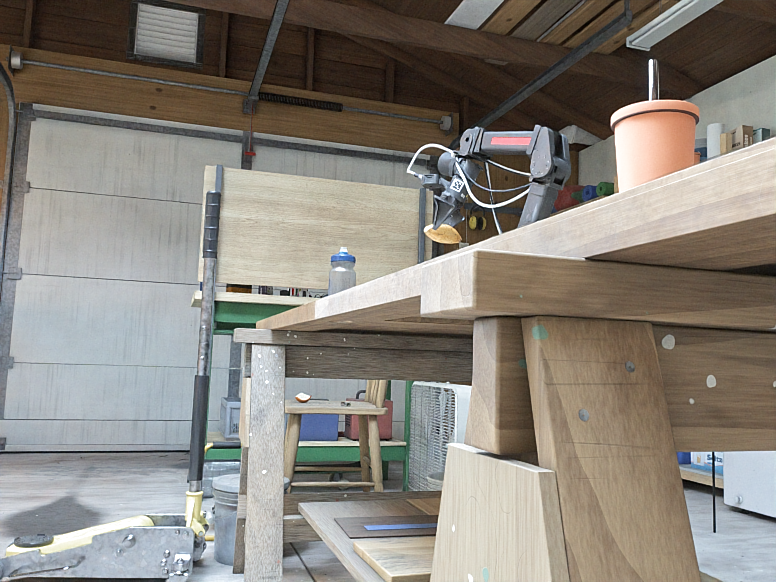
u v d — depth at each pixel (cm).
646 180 70.5
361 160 486.1
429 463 279.8
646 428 42.2
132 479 334.8
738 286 47.2
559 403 40.8
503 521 42.1
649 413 42.6
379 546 130.6
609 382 42.5
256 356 179.6
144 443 425.2
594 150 526.5
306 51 496.4
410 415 322.2
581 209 44.2
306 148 471.0
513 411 43.6
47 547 183.3
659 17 303.9
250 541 163.4
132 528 183.9
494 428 43.3
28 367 409.6
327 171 477.7
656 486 40.9
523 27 377.1
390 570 116.0
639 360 43.8
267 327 187.1
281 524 166.7
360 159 485.9
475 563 45.3
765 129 360.4
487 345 45.0
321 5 354.8
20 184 416.4
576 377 41.8
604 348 43.3
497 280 41.2
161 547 184.1
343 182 317.9
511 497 41.4
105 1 457.0
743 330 50.4
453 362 197.8
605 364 42.9
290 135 477.2
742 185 31.6
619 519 39.4
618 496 39.9
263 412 175.0
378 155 486.6
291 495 196.2
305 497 197.1
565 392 41.2
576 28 376.2
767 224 31.9
